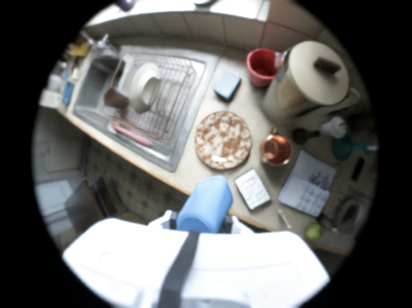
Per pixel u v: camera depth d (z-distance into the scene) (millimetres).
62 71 707
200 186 200
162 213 1574
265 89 409
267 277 64
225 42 415
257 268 72
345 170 354
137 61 521
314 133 288
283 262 73
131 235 89
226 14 282
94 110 785
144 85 354
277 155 407
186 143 483
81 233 1845
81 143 1682
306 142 388
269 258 78
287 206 414
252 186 412
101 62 637
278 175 417
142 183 1612
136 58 522
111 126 572
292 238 98
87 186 1322
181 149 484
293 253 80
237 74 426
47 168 1204
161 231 102
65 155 1460
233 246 92
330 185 372
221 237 103
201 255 82
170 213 148
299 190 389
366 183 328
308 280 54
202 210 133
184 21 358
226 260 78
